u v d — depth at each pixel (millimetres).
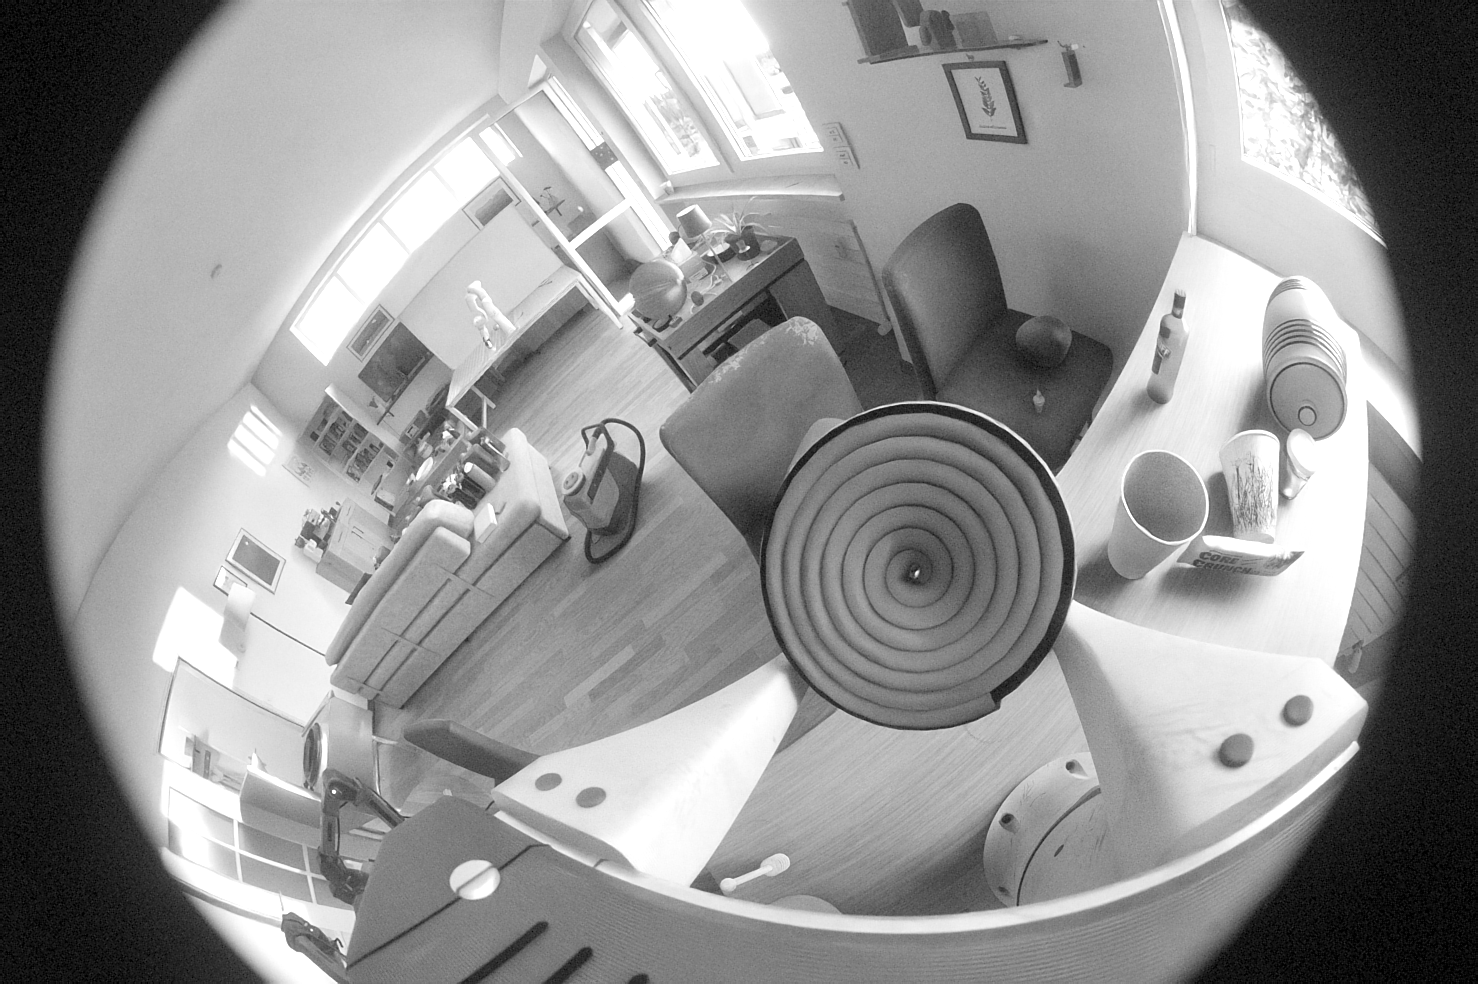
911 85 732
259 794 834
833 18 677
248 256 1408
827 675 76
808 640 78
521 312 3915
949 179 917
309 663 2290
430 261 4002
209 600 1513
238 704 1842
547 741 1727
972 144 756
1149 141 355
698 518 2108
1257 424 235
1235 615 187
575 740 1668
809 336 843
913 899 221
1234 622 185
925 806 278
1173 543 201
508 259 3996
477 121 3355
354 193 2492
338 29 537
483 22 1490
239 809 703
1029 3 309
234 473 2407
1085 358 799
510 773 1100
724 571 1856
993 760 273
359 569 3315
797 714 1344
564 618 2157
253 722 1902
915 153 933
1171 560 264
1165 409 334
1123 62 266
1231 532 225
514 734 1837
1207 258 356
